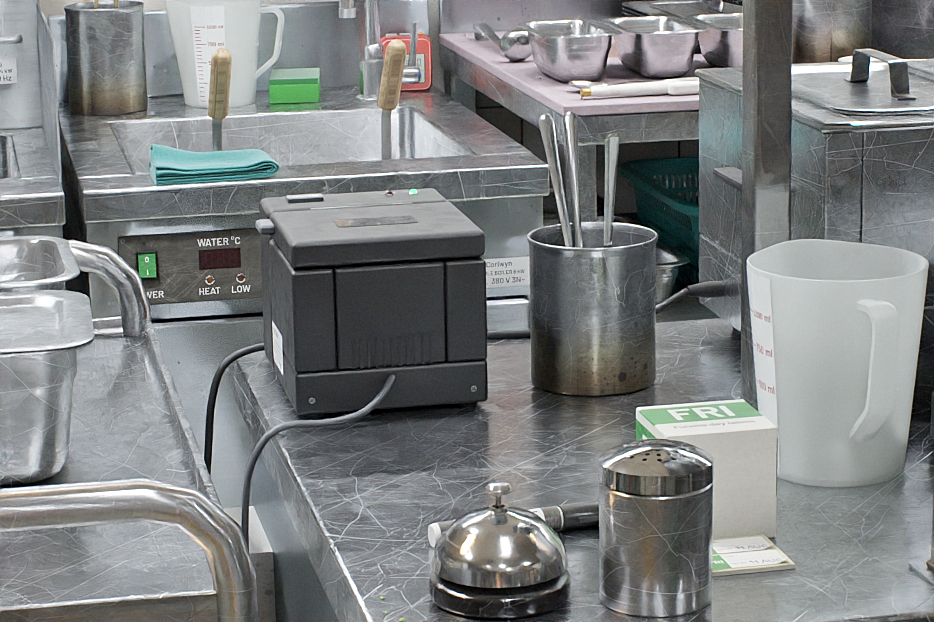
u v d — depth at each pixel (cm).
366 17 343.4
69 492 133.5
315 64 358.5
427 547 157.1
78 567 145.2
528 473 172.2
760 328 167.7
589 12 367.4
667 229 329.2
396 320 186.0
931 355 185.8
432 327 186.7
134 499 133.9
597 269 189.1
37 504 132.9
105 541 149.9
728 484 156.0
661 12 364.8
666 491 142.0
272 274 194.8
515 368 200.4
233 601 136.5
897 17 349.3
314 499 167.3
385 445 179.6
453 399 188.3
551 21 321.6
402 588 149.6
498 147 305.5
